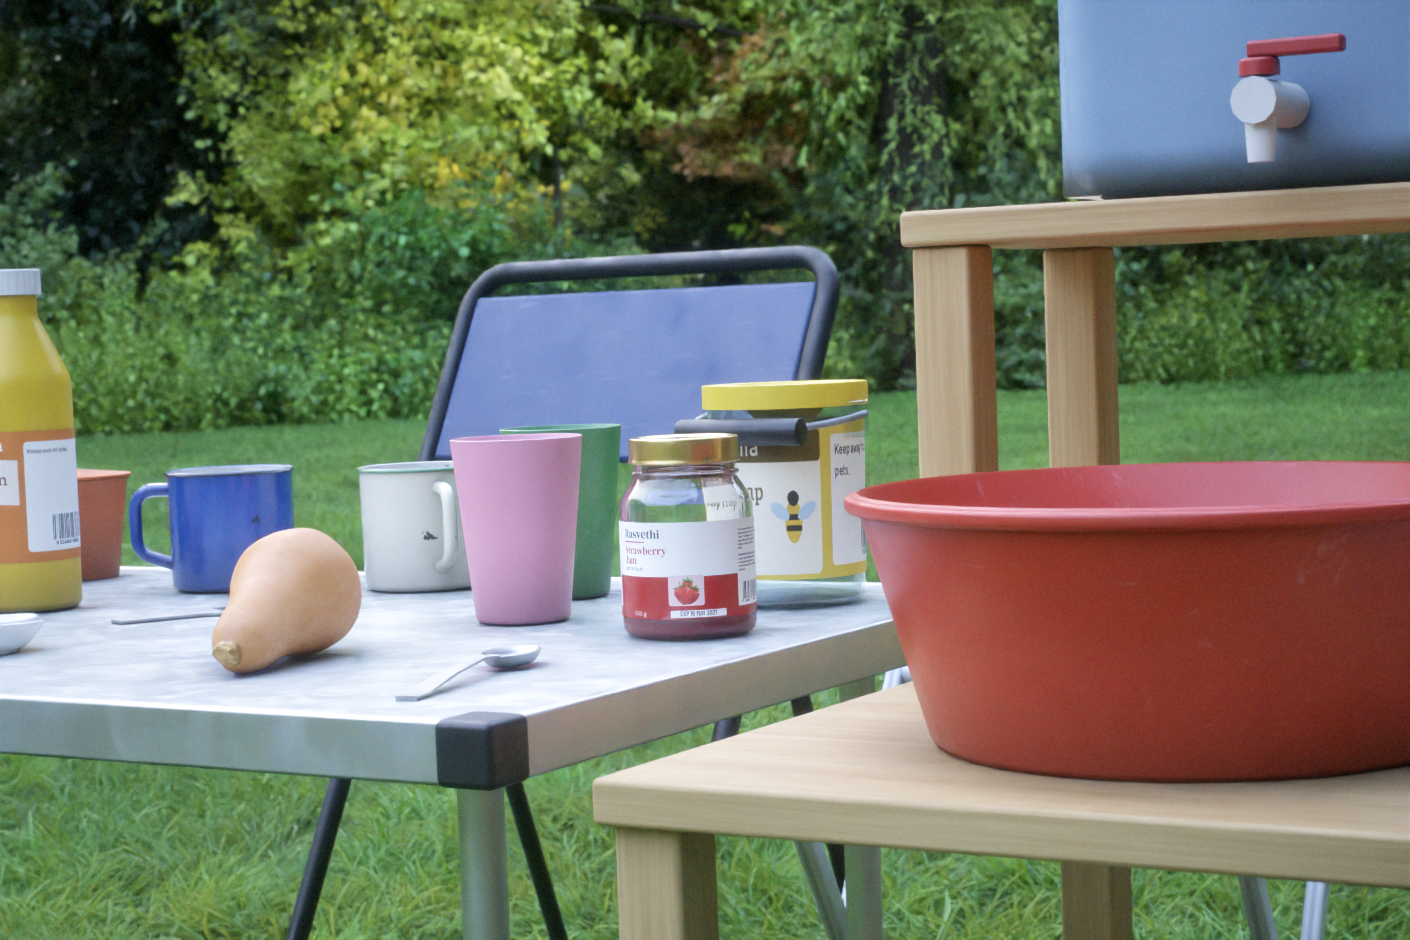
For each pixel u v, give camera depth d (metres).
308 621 1.334
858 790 1.035
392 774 1.137
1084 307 1.467
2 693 1.265
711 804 1.055
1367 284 25.330
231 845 3.706
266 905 3.235
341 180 22.185
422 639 1.429
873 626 1.418
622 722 1.199
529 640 1.406
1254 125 1.200
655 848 1.082
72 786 3.986
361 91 22.338
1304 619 0.997
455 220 21.751
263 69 23.930
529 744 1.135
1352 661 1.008
